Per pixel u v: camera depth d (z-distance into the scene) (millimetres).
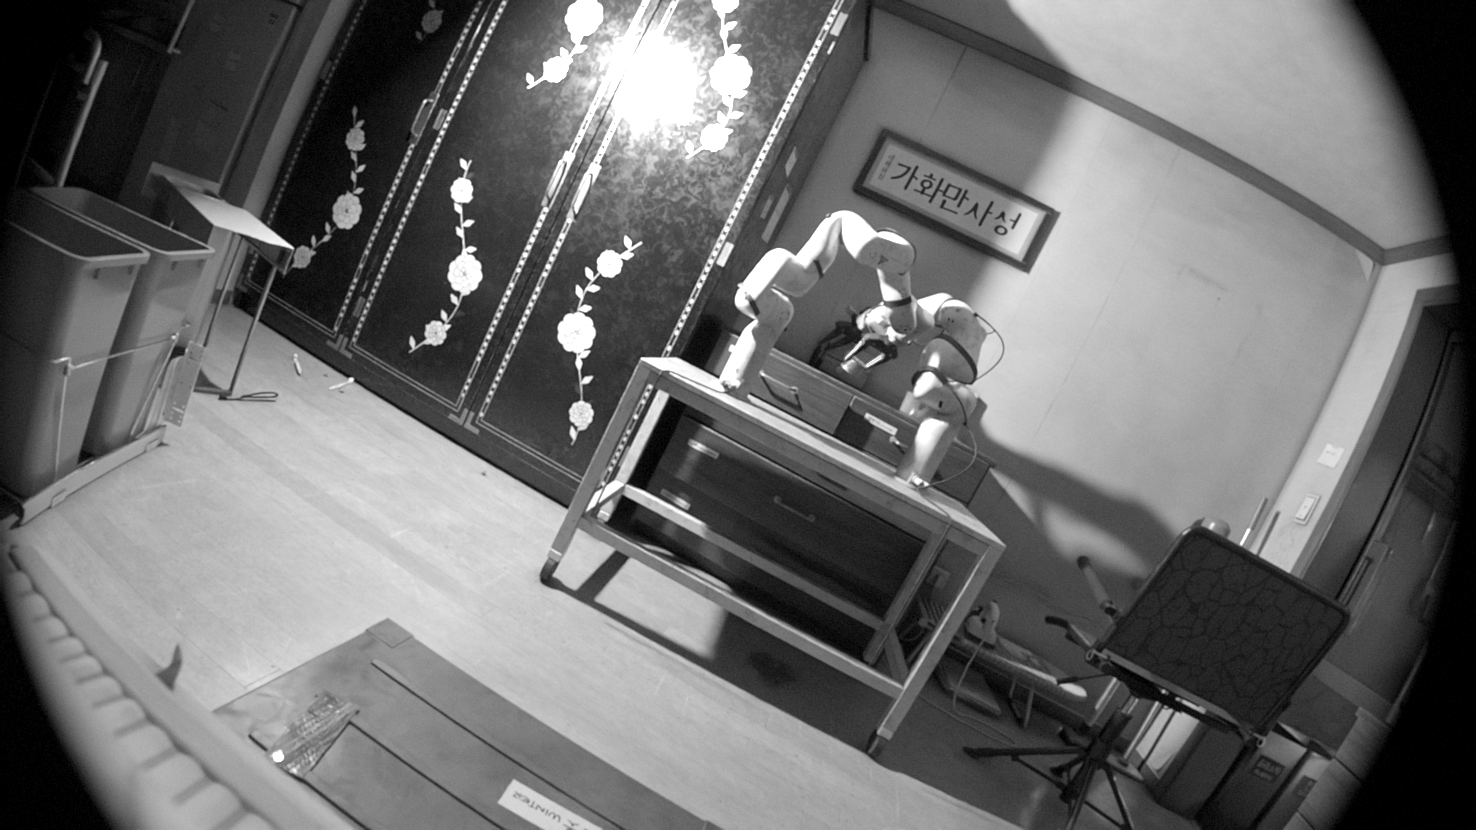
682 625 1839
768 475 2177
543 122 2160
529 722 850
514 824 680
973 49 2470
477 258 2223
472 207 2220
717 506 2240
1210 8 1652
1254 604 1438
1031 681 2214
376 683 776
